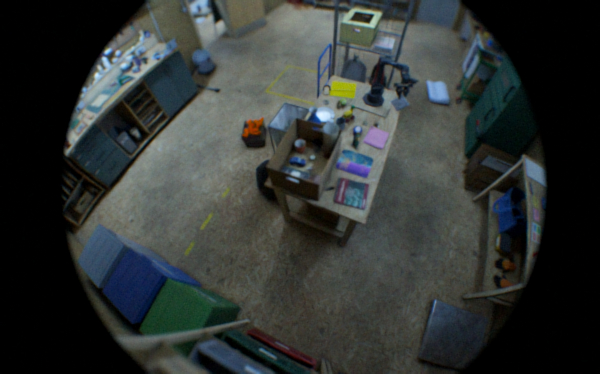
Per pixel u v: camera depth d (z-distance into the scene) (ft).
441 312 5.894
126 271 4.813
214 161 9.375
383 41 7.288
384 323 6.095
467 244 7.102
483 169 7.025
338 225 6.894
